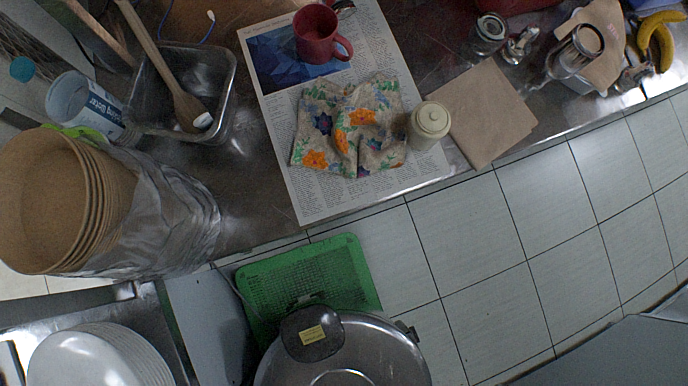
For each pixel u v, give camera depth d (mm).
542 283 1444
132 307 621
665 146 1545
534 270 1454
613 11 690
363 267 1161
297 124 728
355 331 816
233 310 1110
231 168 714
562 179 1518
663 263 1447
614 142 1547
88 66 1170
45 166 380
